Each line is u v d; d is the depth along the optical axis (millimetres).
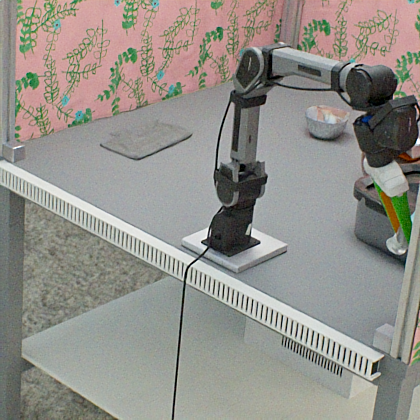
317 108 3178
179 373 3102
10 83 2797
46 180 2763
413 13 3281
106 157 2907
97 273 4022
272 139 3098
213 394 3031
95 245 4198
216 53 3377
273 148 3045
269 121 3209
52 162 2854
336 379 3069
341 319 2312
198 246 2499
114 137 3022
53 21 2886
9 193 2891
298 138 3119
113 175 2817
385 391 2253
